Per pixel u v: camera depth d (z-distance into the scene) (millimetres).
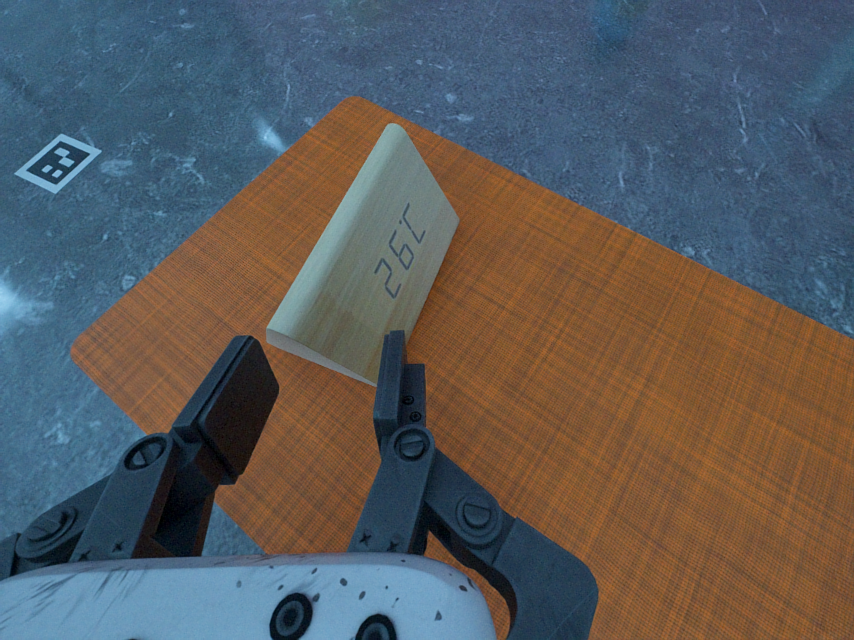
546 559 71
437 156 249
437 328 200
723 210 226
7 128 276
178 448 90
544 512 163
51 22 329
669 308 200
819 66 275
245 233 229
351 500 167
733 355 189
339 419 182
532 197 233
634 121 259
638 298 203
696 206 228
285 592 56
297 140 261
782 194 230
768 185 233
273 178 246
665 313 199
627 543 158
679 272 209
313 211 234
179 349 199
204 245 226
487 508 76
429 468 80
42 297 217
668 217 225
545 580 68
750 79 272
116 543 69
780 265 210
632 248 216
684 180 236
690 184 235
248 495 170
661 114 260
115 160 259
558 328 197
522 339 196
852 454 169
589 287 207
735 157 243
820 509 160
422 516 87
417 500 74
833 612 146
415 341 197
